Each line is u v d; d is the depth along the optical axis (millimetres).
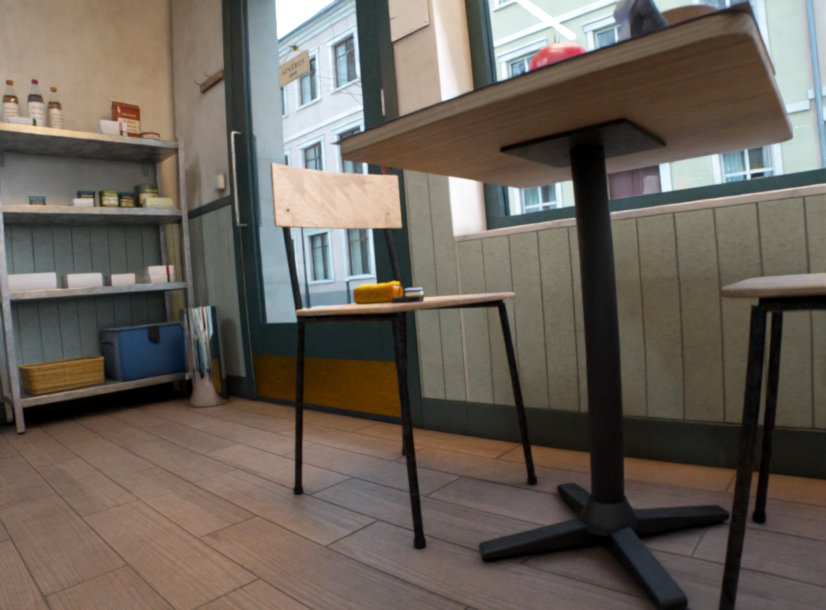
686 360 1215
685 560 806
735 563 595
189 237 2897
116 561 947
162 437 1913
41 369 2168
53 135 2183
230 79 2482
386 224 1470
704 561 794
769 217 1066
